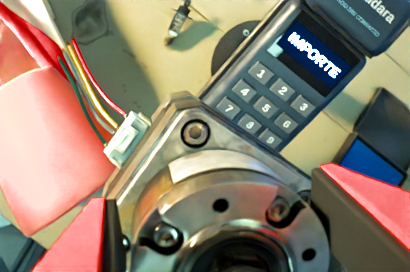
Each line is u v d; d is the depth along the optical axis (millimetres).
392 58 472
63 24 401
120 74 408
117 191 90
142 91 411
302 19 302
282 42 309
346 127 452
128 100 408
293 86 320
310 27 304
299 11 302
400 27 284
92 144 262
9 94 258
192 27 427
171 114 93
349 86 457
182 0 429
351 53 306
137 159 94
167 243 65
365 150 440
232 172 70
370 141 454
